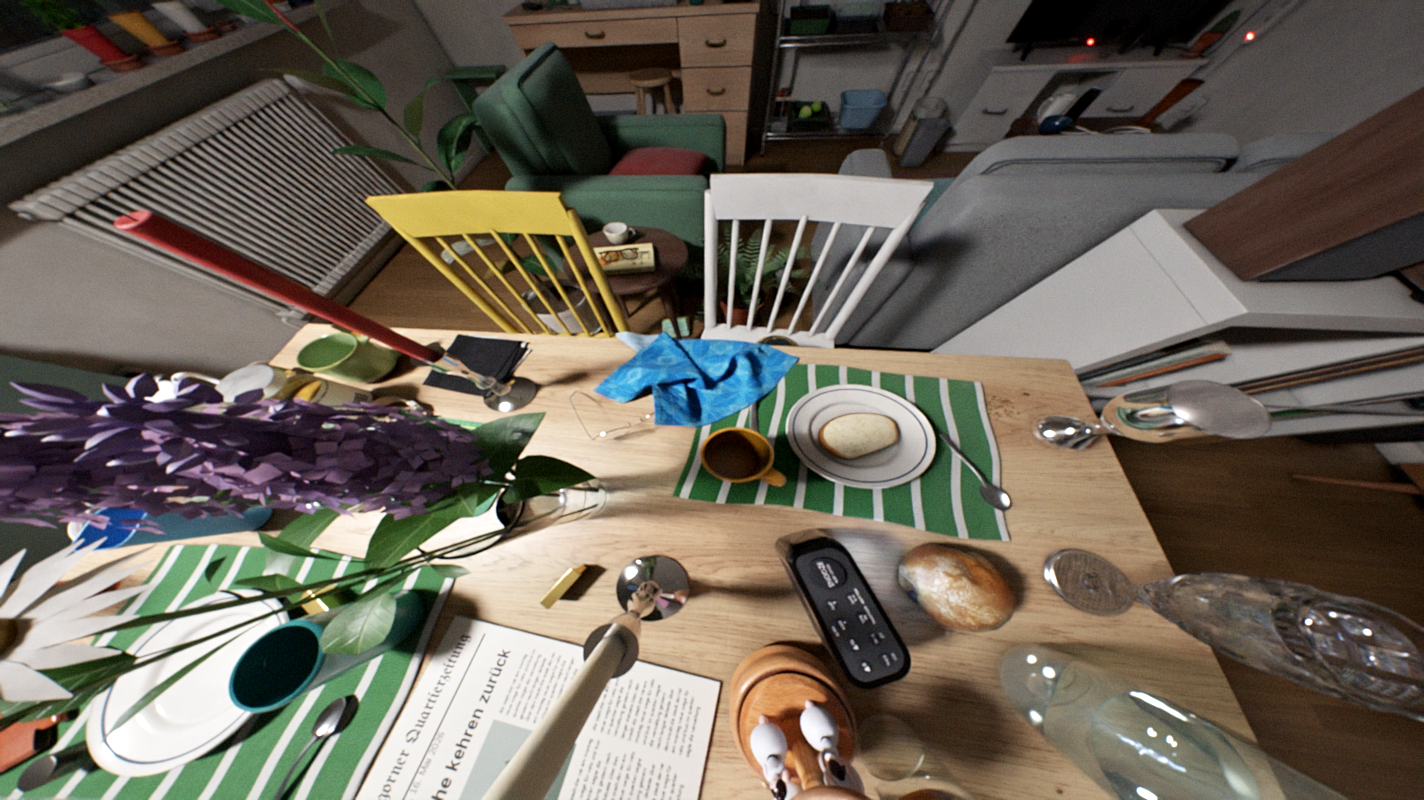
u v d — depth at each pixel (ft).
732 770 0.869
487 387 1.325
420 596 1.107
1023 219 1.998
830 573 0.855
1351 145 1.260
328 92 4.843
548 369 1.563
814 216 1.742
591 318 4.439
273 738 0.945
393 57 5.624
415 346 0.998
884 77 6.295
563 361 1.582
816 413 1.330
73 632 0.169
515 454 0.502
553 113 3.050
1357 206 1.244
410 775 0.884
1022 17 5.031
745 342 1.584
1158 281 1.760
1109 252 2.014
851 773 0.609
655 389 1.325
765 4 5.492
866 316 3.174
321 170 4.624
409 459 0.313
